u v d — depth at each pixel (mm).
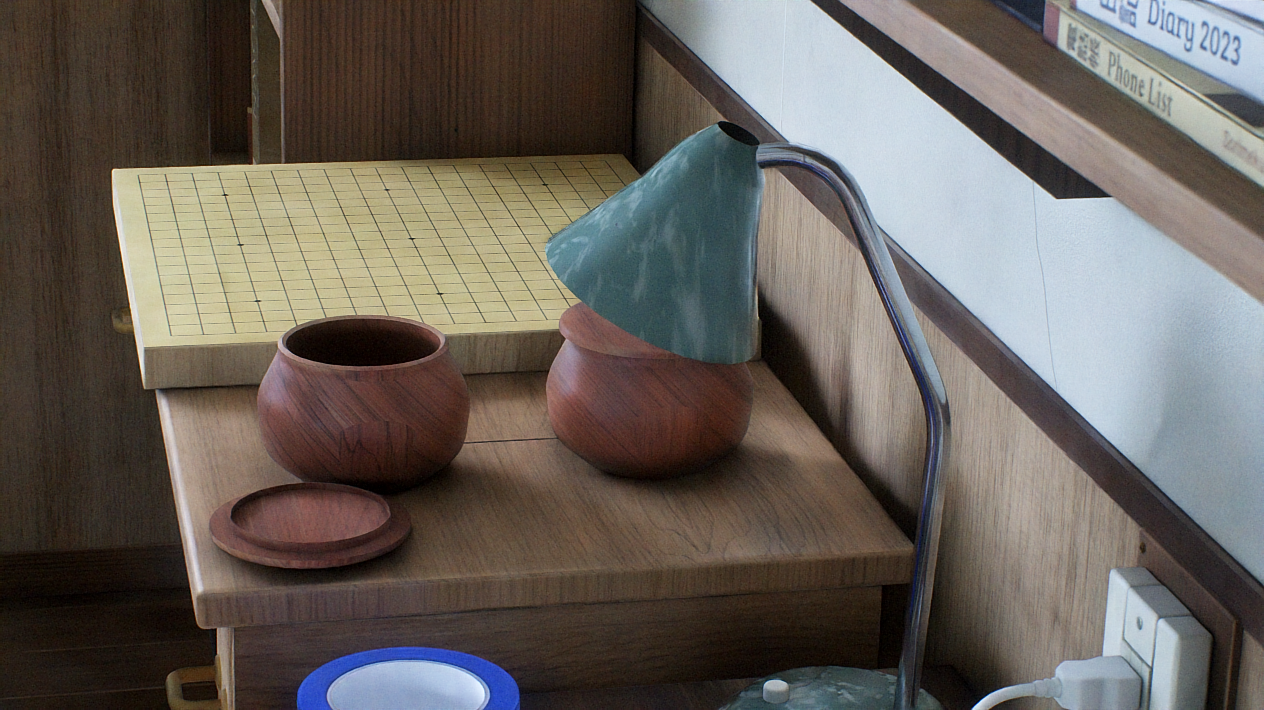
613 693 1583
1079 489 1438
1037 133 933
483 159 2331
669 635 1630
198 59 3230
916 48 1053
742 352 1442
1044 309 1482
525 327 1914
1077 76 952
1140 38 929
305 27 2323
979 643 1600
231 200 2193
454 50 2356
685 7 2233
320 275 2014
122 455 3364
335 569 1589
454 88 2367
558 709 1562
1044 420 1478
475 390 1880
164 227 2118
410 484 1699
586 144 2408
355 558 1573
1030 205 1496
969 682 1620
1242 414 1248
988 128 1338
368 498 1649
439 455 1689
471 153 2388
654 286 1409
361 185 2245
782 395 1887
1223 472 1270
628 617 1621
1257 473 1235
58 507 3368
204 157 3269
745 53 2058
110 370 3327
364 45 2339
